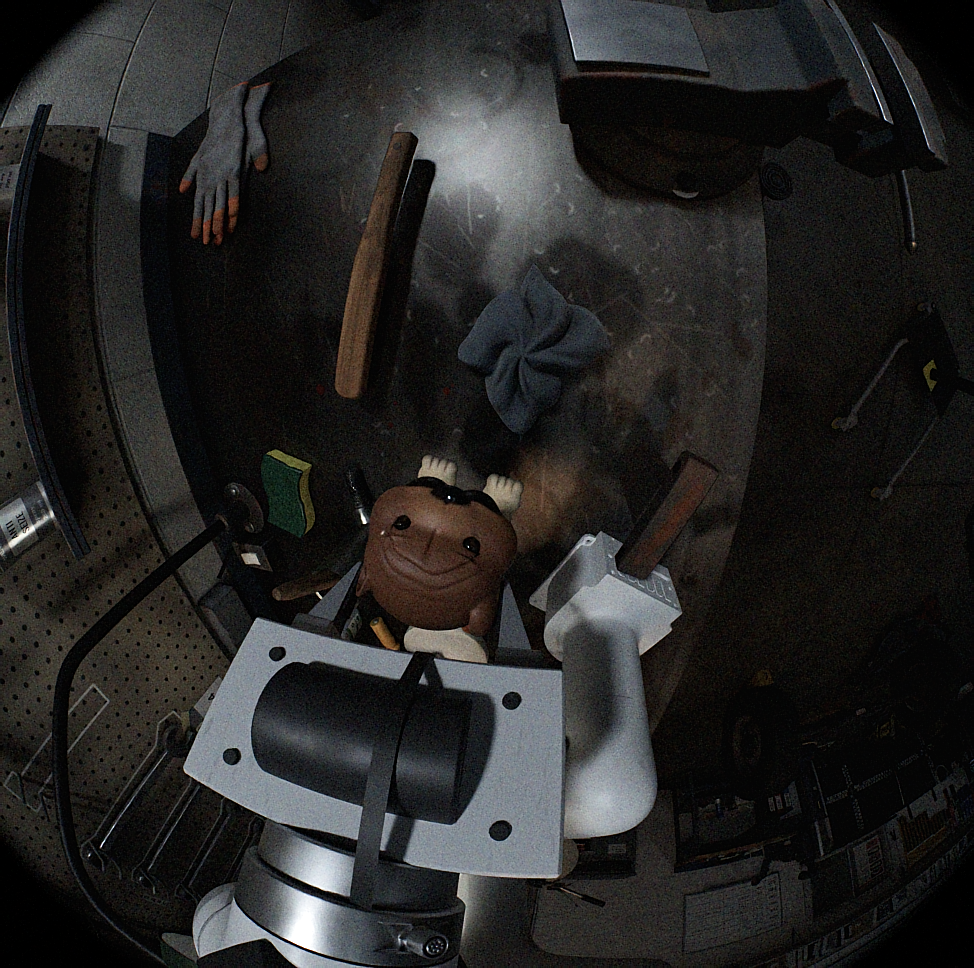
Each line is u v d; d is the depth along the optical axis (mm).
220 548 476
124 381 315
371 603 507
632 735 214
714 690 1736
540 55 186
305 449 412
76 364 226
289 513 428
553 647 371
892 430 939
